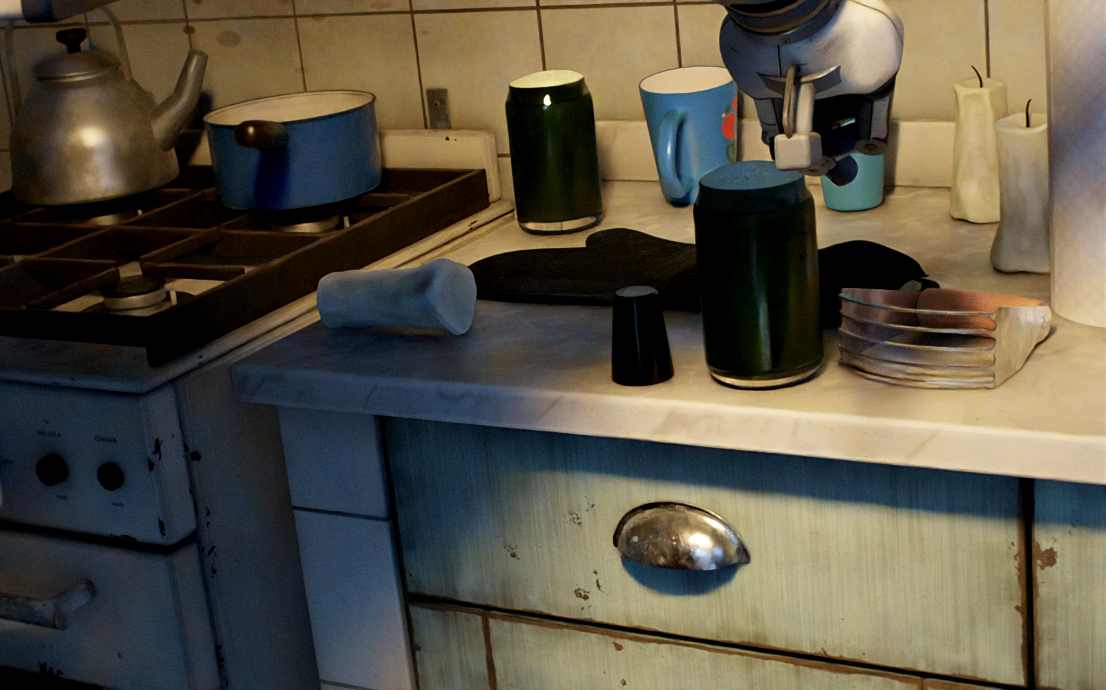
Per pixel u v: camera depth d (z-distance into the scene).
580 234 1.612
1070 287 1.237
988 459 1.075
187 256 1.791
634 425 1.188
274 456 1.564
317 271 1.615
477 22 1.843
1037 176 1.336
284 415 1.388
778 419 1.135
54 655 1.567
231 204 1.755
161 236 1.738
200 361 1.472
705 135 1.642
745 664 1.261
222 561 1.512
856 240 1.405
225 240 1.701
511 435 1.296
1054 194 1.236
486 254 1.578
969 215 1.506
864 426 1.108
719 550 1.223
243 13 1.982
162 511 1.448
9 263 1.669
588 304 1.394
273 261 1.569
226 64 2.016
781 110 0.984
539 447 1.287
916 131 1.636
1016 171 1.340
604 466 1.266
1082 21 1.170
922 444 1.093
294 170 1.719
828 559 1.202
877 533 1.178
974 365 1.177
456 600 1.370
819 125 1.015
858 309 1.211
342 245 1.645
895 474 1.158
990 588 1.151
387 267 1.694
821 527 1.197
